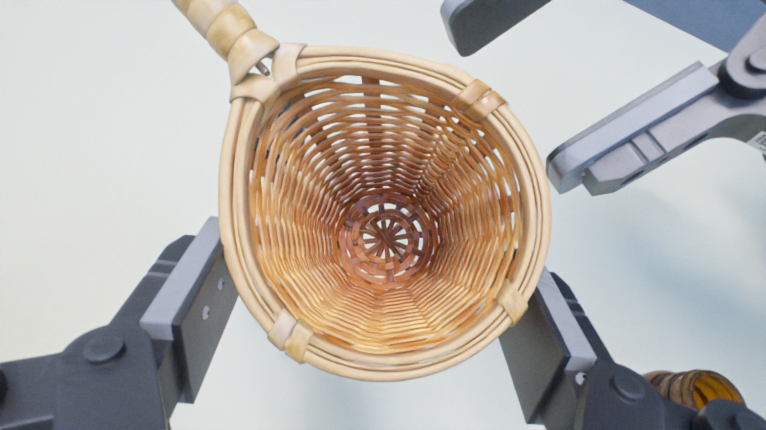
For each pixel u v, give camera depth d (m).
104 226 0.327
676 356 0.345
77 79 0.396
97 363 0.059
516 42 0.530
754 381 0.345
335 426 0.282
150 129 0.380
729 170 0.470
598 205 0.415
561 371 0.079
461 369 0.314
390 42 0.493
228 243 0.089
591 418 0.064
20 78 0.386
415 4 0.538
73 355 0.060
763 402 0.337
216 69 0.429
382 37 0.495
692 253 0.402
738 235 0.423
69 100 0.382
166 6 0.466
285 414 0.281
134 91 0.399
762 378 0.347
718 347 0.355
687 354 0.348
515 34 0.538
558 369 0.079
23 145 0.352
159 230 0.333
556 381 0.080
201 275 0.080
